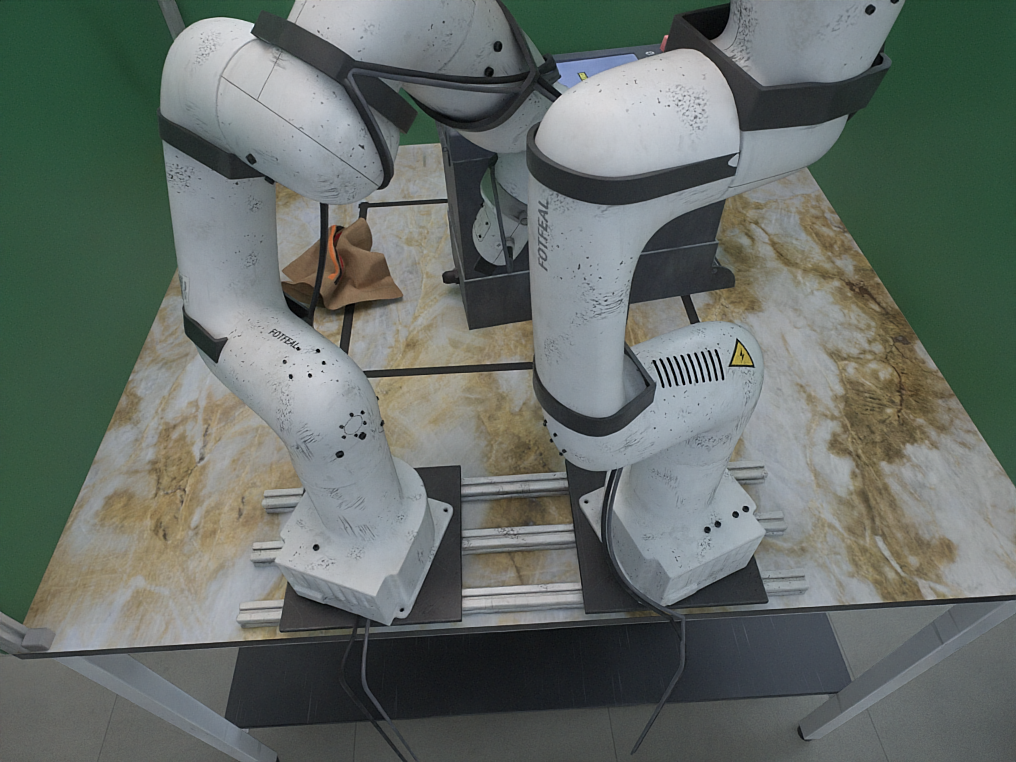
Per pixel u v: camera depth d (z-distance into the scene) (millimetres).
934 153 812
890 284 919
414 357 881
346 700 1084
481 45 386
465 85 375
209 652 1368
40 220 723
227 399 846
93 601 674
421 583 640
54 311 737
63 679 1344
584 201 301
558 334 369
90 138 824
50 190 743
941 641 795
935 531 686
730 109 301
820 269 964
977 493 713
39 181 725
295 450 479
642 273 891
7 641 616
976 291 756
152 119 980
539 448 776
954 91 771
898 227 893
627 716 1255
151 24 995
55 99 761
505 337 899
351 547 590
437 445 785
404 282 984
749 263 979
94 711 1301
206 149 398
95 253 820
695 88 297
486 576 674
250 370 472
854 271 958
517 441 784
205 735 971
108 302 841
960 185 771
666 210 316
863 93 312
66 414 747
